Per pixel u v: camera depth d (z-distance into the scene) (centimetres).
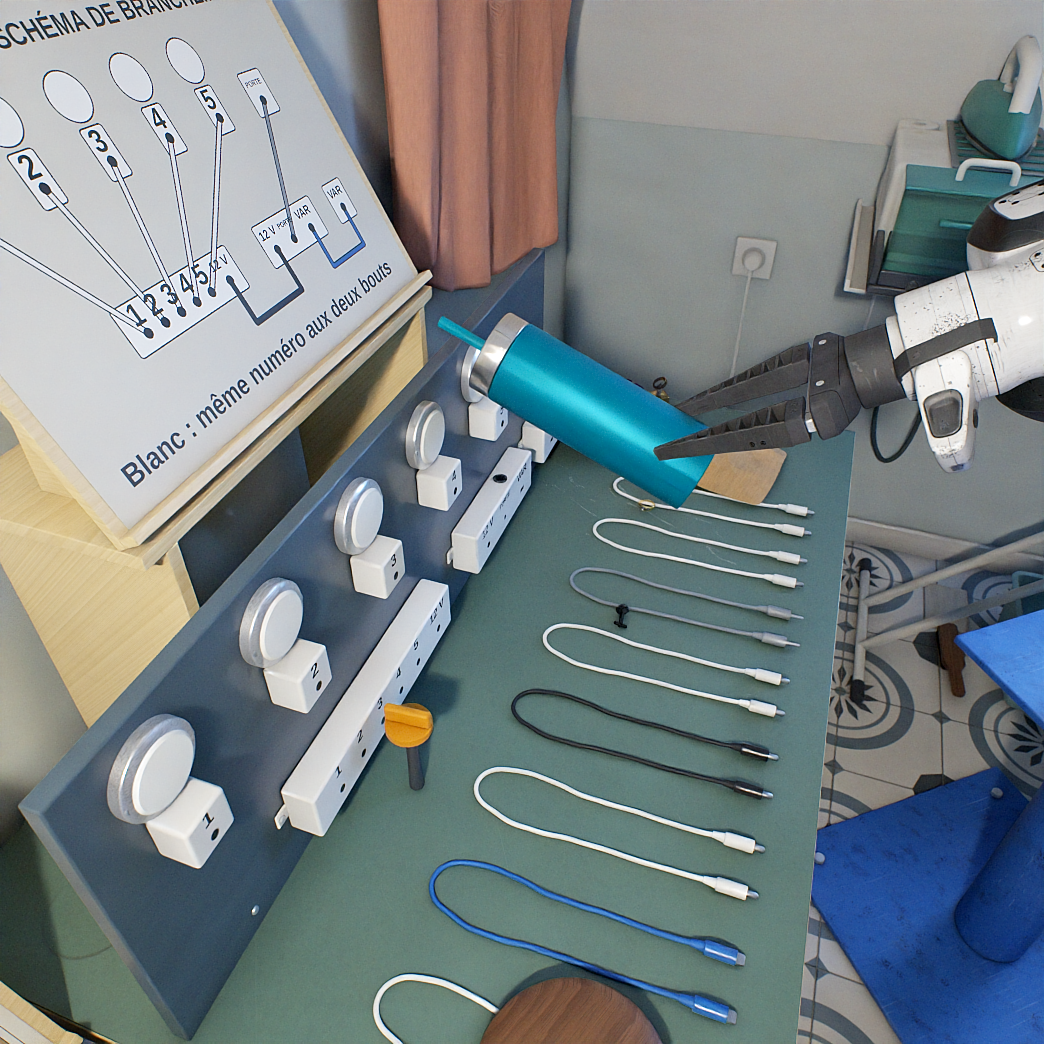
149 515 53.7
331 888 67.1
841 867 147.3
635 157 179.1
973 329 53.3
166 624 60.5
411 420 70.3
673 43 157.3
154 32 61.4
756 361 197.6
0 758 70.6
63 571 60.9
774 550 99.0
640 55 161.5
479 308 83.0
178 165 61.2
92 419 52.2
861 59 148.9
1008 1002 130.3
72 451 50.8
